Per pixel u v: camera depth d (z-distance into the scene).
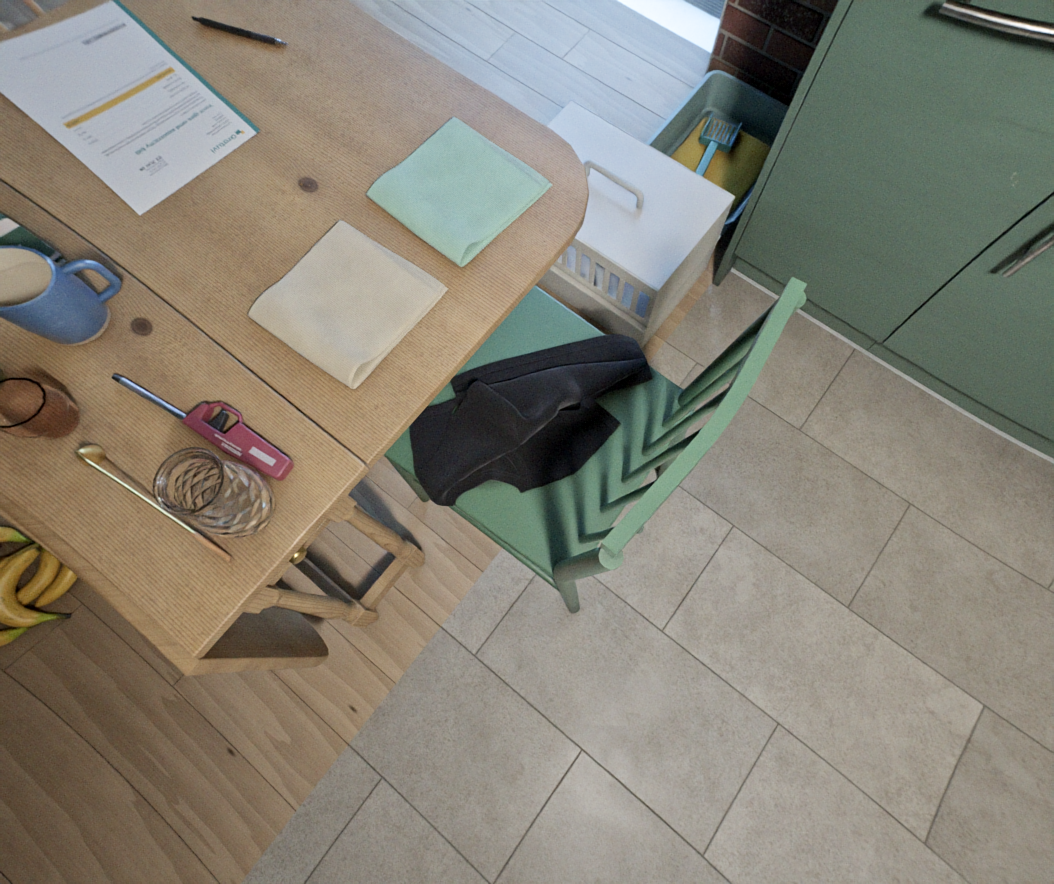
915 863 1.291
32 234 0.892
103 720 1.390
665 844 1.295
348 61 0.998
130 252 0.885
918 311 1.341
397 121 0.958
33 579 1.456
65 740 1.382
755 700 1.379
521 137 0.946
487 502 1.064
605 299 1.556
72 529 0.760
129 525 0.760
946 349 1.374
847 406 1.597
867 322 1.459
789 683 1.389
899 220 1.204
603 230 1.433
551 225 0.894
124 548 0.752
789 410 1.595
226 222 0.901
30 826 1.342
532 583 1.465
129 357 0.833
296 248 0.885
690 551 1.484
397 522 1.516
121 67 0.985
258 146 0.944
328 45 1.008
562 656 1.413
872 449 1.559
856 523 1.501
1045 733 1.364
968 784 1.332
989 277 1.184
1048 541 1.484
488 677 1.401
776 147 1.251
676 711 1.374
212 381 0.820
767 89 1.846
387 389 0.814
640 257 1.408
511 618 1.441
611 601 1.450
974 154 1.041
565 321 1.174
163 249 0.886
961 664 1.400
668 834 1.301
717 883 1.275
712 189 1.464
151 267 0.877
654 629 1.429
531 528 1.049
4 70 0.970
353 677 1.405
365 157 0.936
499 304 0.854
